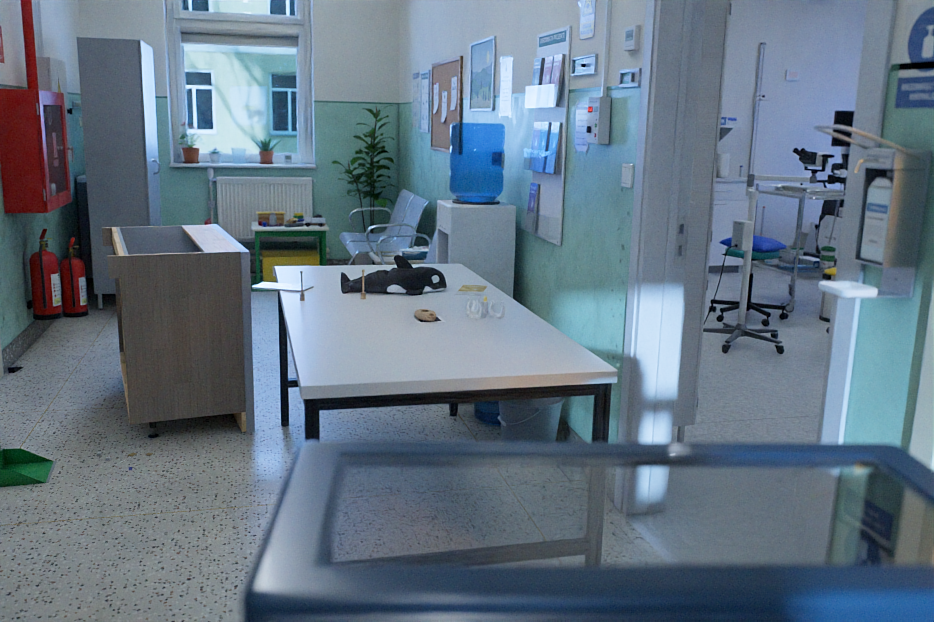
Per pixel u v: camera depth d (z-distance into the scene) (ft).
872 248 5.734
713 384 15.613
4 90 15.234
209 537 9.539
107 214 19.853
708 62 11.180
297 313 9.652
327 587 2.288
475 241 13.685
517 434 11.759
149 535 9.552
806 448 3.361
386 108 25.333
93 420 13.056
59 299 17.140
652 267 9.707
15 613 8.015
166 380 12.148
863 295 5.625
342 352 8.100
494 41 15.204
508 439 11.892
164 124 24.044
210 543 9.406
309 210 25.039
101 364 15.949
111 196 19.791
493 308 10.147
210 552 9.213
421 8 21.732
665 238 9.668
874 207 5.703
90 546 9.280
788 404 14.587
